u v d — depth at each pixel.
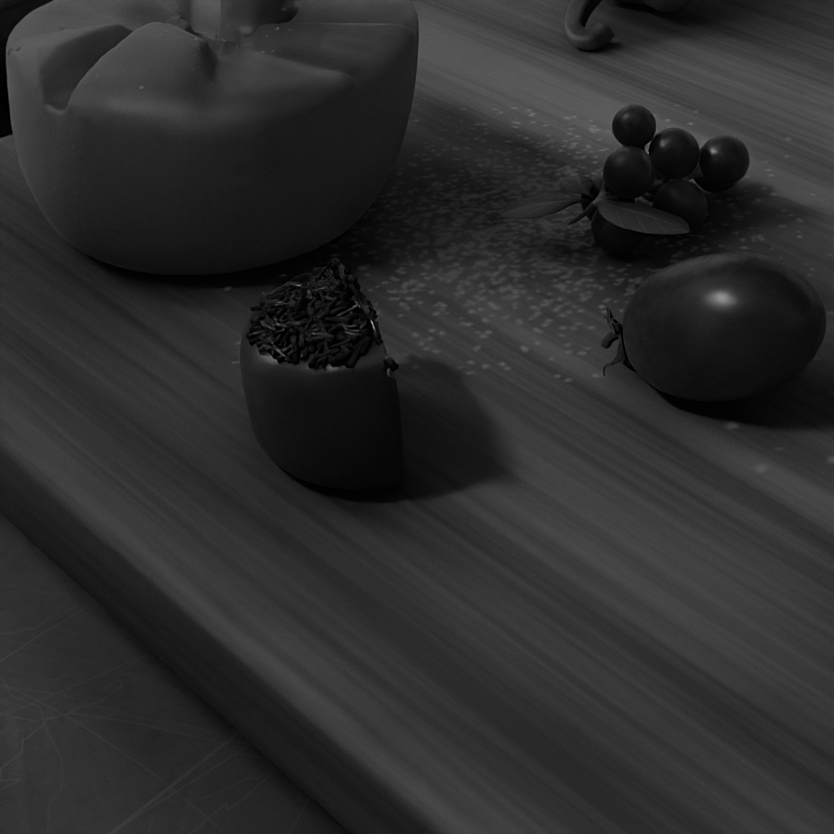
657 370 0.389
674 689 0.324
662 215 0.443
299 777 0.336
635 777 0.307
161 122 0.428
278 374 0.367
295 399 0.366
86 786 0.345
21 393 0.416
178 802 0.341
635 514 0.367
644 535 0.361
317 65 0.444
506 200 0.483
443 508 0.372
